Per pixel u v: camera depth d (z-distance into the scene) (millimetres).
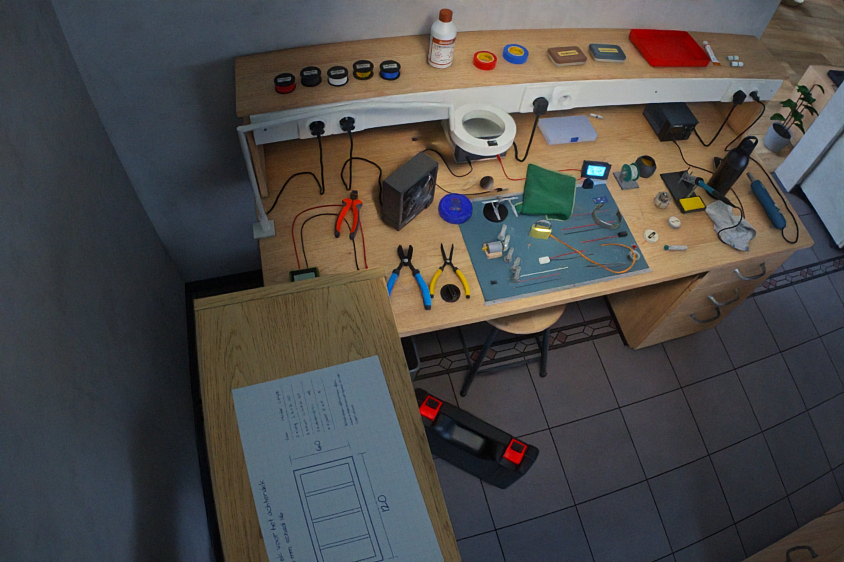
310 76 1200
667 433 1984
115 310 1233
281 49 1288
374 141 1588
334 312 796
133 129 1345
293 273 1307
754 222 1592
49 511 700
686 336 2216
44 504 692
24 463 669
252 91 1193
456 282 1367
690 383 2103
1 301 703
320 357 758
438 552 637
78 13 998
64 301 947
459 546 1713
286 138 1265
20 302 767
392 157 1561
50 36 950
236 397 713
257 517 635
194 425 1753
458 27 1377
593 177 1595
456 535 1732
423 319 1306
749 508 1840
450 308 1328
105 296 1181
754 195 1656
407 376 757
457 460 1762
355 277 830
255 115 1178
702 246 1513
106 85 1195
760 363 2180
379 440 706
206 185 1624
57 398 838
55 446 785
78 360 964
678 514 1818
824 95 2641
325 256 1369
